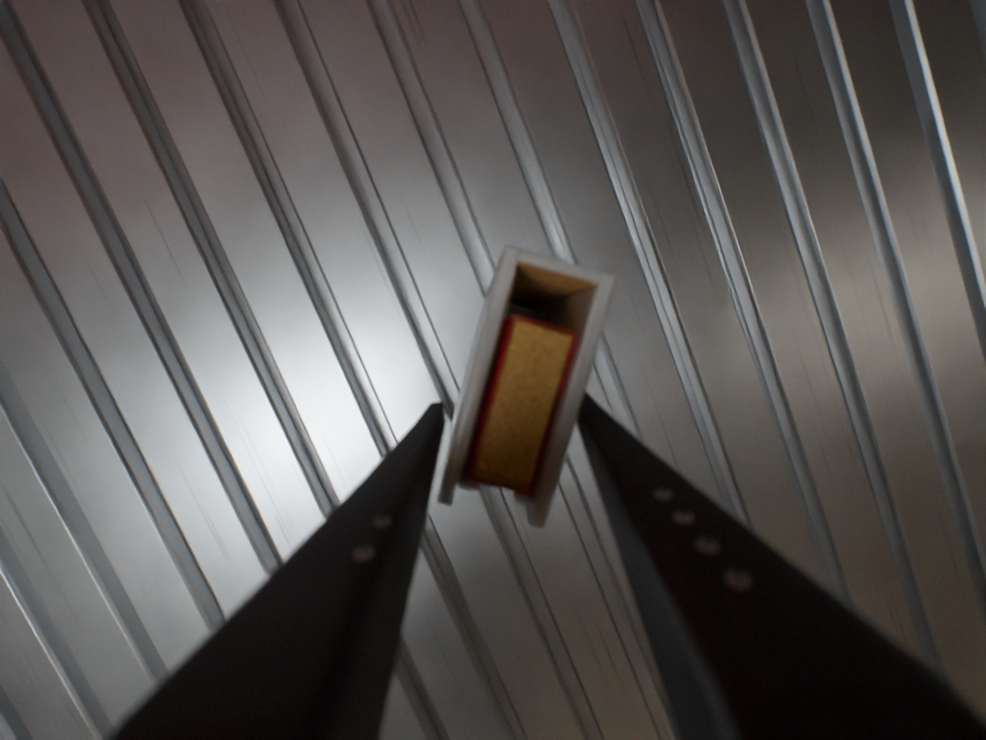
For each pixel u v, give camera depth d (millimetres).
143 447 217
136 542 221
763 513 237
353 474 223
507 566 233
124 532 221
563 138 212
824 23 216
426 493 95
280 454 221
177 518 221
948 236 226
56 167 202
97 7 204
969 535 248
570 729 244
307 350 216
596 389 225
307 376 217
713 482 234
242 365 215
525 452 104
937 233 226
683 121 222
